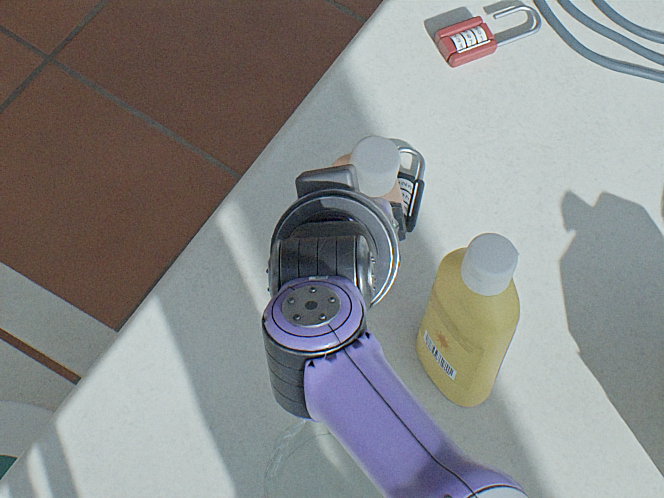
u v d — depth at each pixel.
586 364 1.246
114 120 2.200
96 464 1.172
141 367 1.217
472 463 0.741
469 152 1.348
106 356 1.222
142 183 2.147
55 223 2.103
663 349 1.259
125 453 1.178
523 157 1.349
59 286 2.052
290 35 2.303
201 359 1.225
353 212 0.933
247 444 1.189
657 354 1.256
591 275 1.291
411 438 0.756
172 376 1.215
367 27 1.417
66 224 2.104
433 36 1.414
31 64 2.241
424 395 1.222
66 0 2.308
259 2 2.332
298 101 2.240
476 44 1.399
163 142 2.186
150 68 2.252
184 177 2.157
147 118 2.205
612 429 1.218
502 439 1.206
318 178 0.957
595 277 1.290
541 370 1.241
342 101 1.368
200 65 2.262
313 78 2.264
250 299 1.256
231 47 2.283
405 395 0.778
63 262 2.072
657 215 1.327
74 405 1.196
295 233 0.916
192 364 1.222
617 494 1.189
